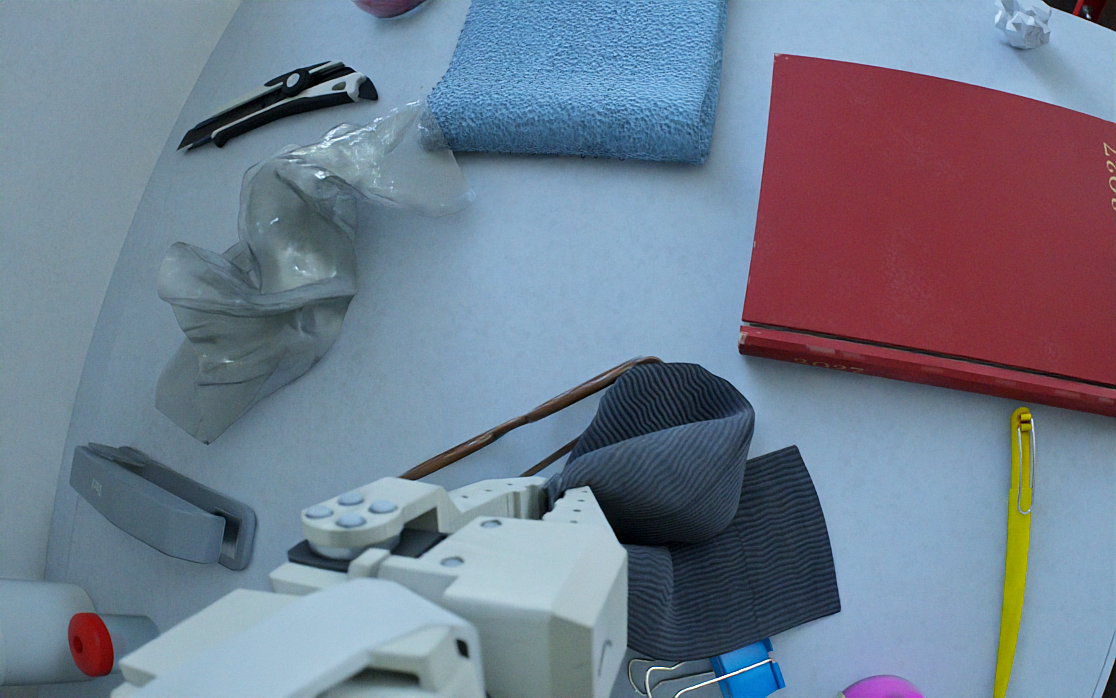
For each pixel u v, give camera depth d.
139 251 0.432
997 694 0.207
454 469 0.313
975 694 0.216
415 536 0.141
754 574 0.251
